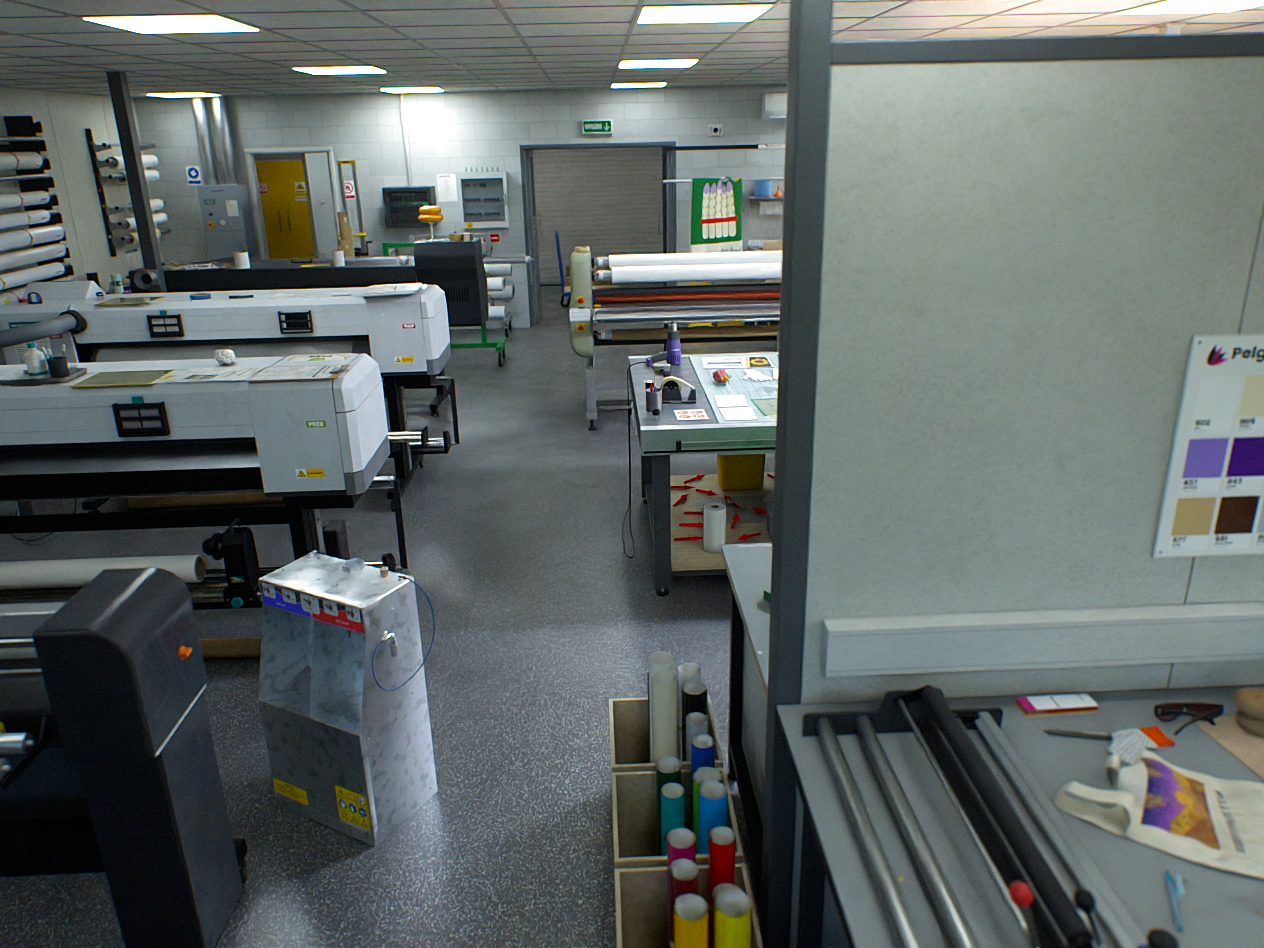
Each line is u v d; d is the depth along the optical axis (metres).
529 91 10.468
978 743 2.003
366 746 2.904
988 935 1.525
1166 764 1.853
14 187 8.147
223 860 2.539
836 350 1.884
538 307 11.658
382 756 2.979
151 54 5.619
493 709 3.730
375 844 3.013
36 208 8.285
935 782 1.886
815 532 2.018
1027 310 1.872
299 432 3.605
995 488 2.001
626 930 2.470
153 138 10.476
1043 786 1.868
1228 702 2.125
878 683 2.154
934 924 1.549
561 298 12.601
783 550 2.025
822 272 1.830
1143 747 1.960
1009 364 1.909
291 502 3.796
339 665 3.067
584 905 2.766
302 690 3.152
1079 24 5.165
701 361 5.454
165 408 3.552
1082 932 1.375
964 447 1.966
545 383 8.717
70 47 5.140
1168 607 2.099
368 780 2.934
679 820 2.592
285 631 3.135
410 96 10.436
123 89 6.841
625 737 3.189
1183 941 1.505
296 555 3.886
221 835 2.531
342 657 3.074
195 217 10.778
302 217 13.584
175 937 2.386
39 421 3.550
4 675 2.165
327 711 3.022
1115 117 1.754
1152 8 4.470
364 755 2.900
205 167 10.392
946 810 1.808
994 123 1.749
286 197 13.482
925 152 1.762
